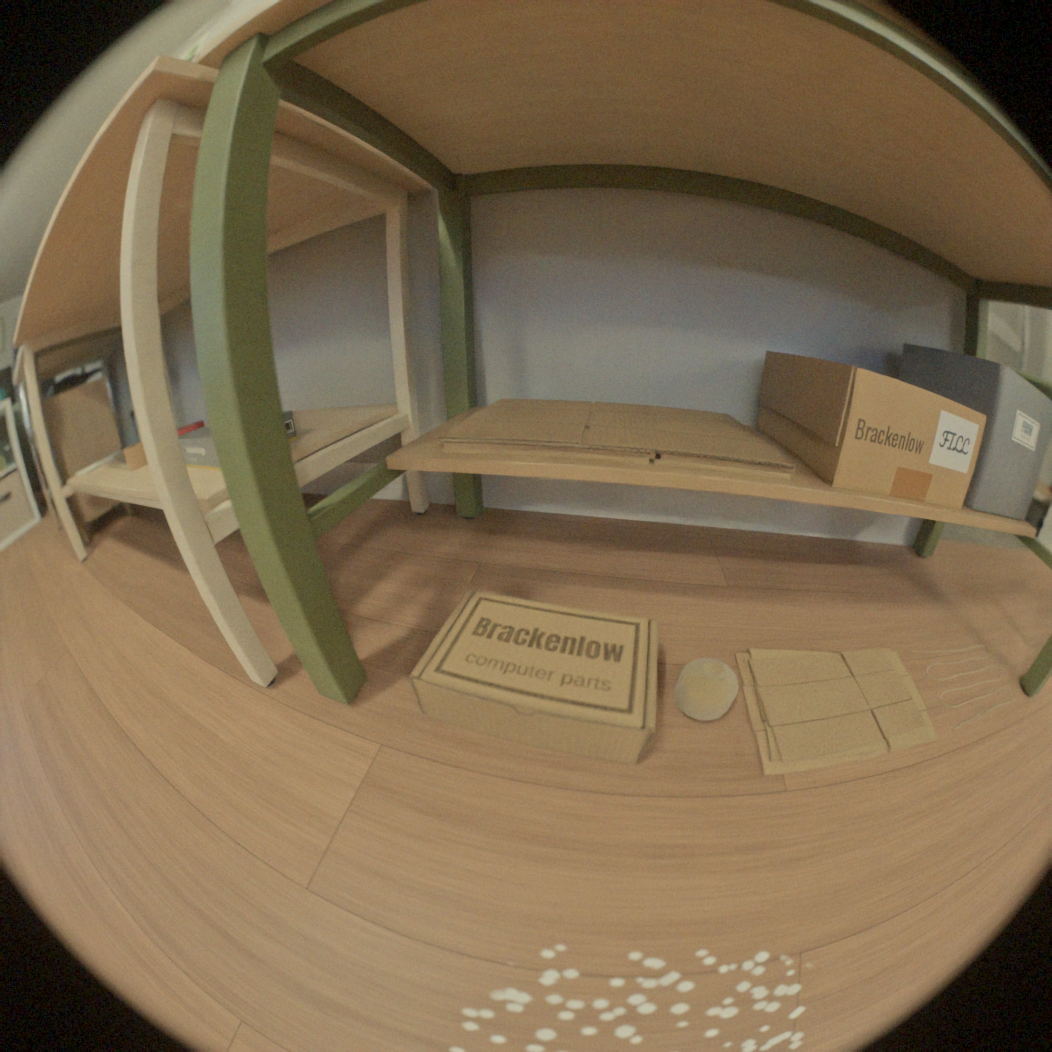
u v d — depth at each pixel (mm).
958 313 372
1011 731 153
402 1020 85
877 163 181
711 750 330
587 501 823
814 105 143
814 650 435
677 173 428
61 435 548
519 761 340
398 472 500
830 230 426
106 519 869
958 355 289
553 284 628
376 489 451
